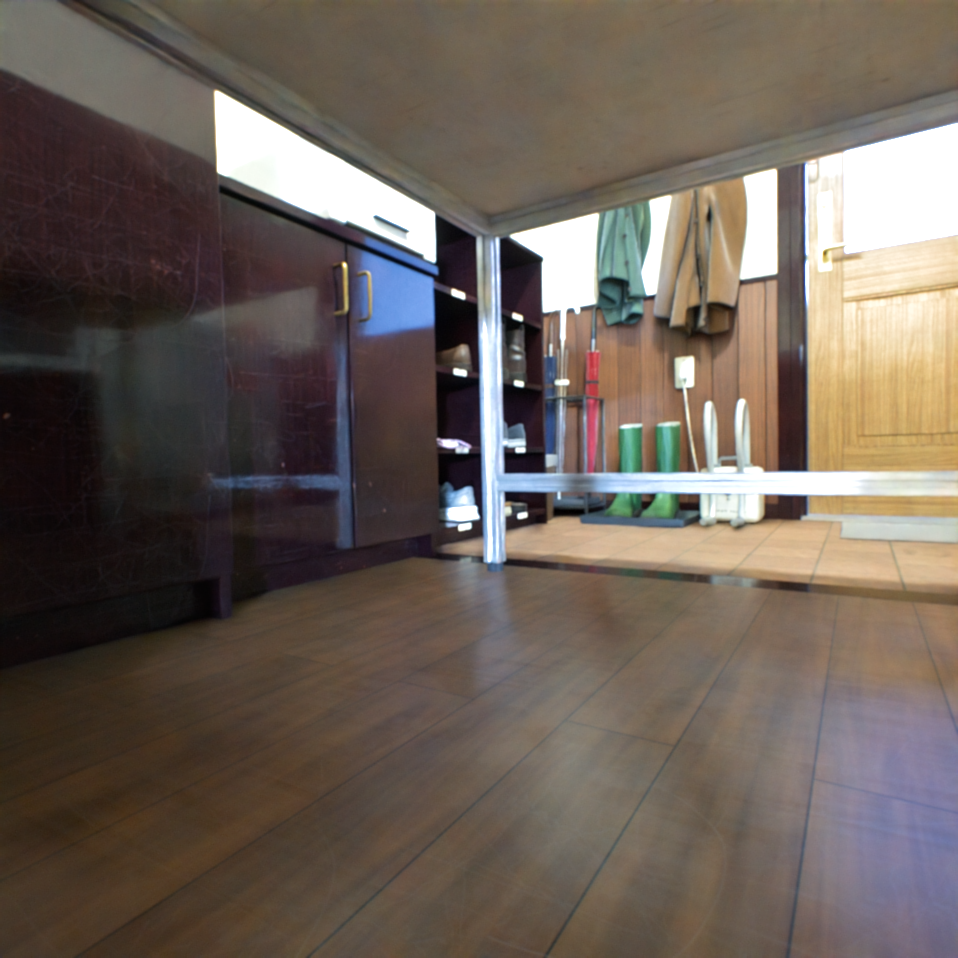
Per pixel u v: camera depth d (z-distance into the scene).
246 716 0.604
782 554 1.476
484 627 0.901
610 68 0.812
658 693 0.638
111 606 0.869
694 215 2.176
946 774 0.467
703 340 2.349
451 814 0.430
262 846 0.399
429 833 0.408
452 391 1.997
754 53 0.788
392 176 1.031
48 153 0.751
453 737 0.548
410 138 0.978
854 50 0.787
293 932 0.325
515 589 1.154
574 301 2.632
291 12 0.698
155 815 0.437
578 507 2.418
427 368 1.512
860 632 0.834
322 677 0.708
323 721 0.588
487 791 0.458
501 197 1.208
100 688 0.689
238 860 0.385
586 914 0.333
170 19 0.695
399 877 0.366
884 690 0.632
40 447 0.743
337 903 0.346
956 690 0.628
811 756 0.499
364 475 1.319
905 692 0.626
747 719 0.571
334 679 0.701
